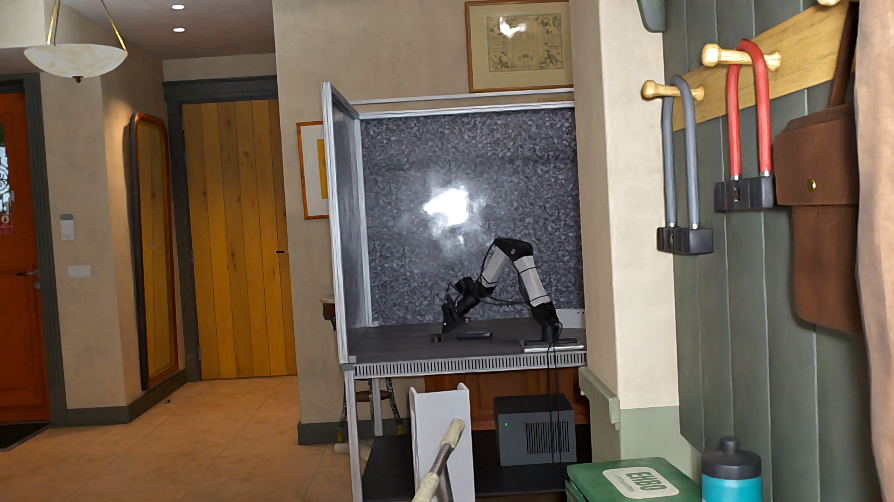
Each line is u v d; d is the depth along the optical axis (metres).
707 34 1.161
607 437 1.525
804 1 0.861
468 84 4.762
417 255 4.066
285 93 4.744
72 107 5.501
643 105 1.387
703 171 1.215
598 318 1.545
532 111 4.027
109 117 5.618
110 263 5.558
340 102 3.422
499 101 4.770
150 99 6.501
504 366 3.043
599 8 1.381
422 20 4.738
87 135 5.512
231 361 7.002
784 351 0.967
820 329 0.872
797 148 0.678
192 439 5.086
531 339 3.382
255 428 5.276
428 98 3.670
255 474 4.306
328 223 4.786
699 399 1.296
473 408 4.343
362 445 4.581
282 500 3.880
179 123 6.891
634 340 1.407
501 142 4.035
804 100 0.877
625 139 1.390
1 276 5.729
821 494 0.889
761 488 0.986
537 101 4.774
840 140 0.606
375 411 4.063
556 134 4.032
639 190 1.394
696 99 1.187
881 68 0.365
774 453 1.012
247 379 6.955
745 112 1.042
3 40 4.696
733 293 1.122
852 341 0.805
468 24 4.715
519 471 3.386
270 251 6.962
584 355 3.042
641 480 1.235
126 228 5.824
